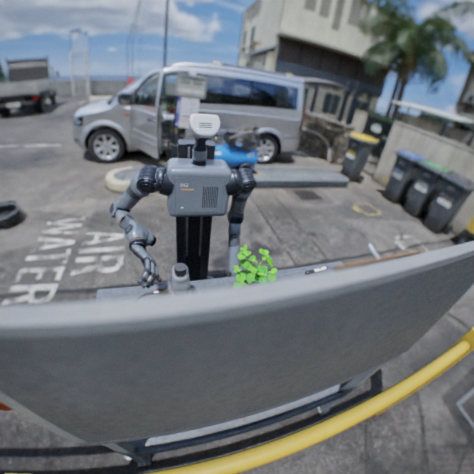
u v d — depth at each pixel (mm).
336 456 1033
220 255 2421
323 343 379
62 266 1960
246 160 3841
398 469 942
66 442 917
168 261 2244
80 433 383
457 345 769
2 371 201
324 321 322
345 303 308
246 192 1114
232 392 405
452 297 550
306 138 7094
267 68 10830
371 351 547
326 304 291
